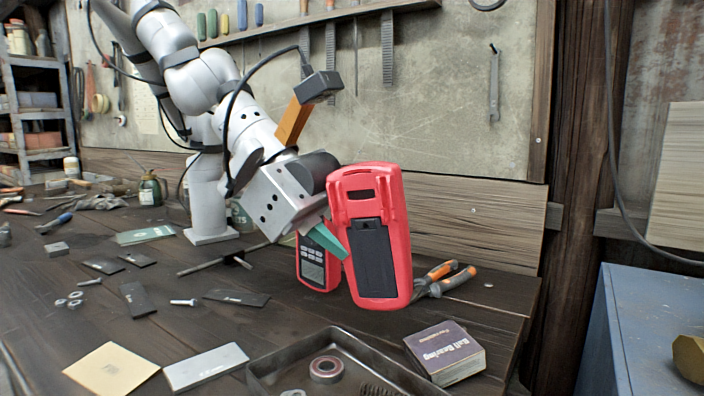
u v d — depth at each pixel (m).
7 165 2.465
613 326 0.420
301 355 0.452
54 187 1.596
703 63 0.598
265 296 0.625
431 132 0.756
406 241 0.412
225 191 0.426
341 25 0.831
